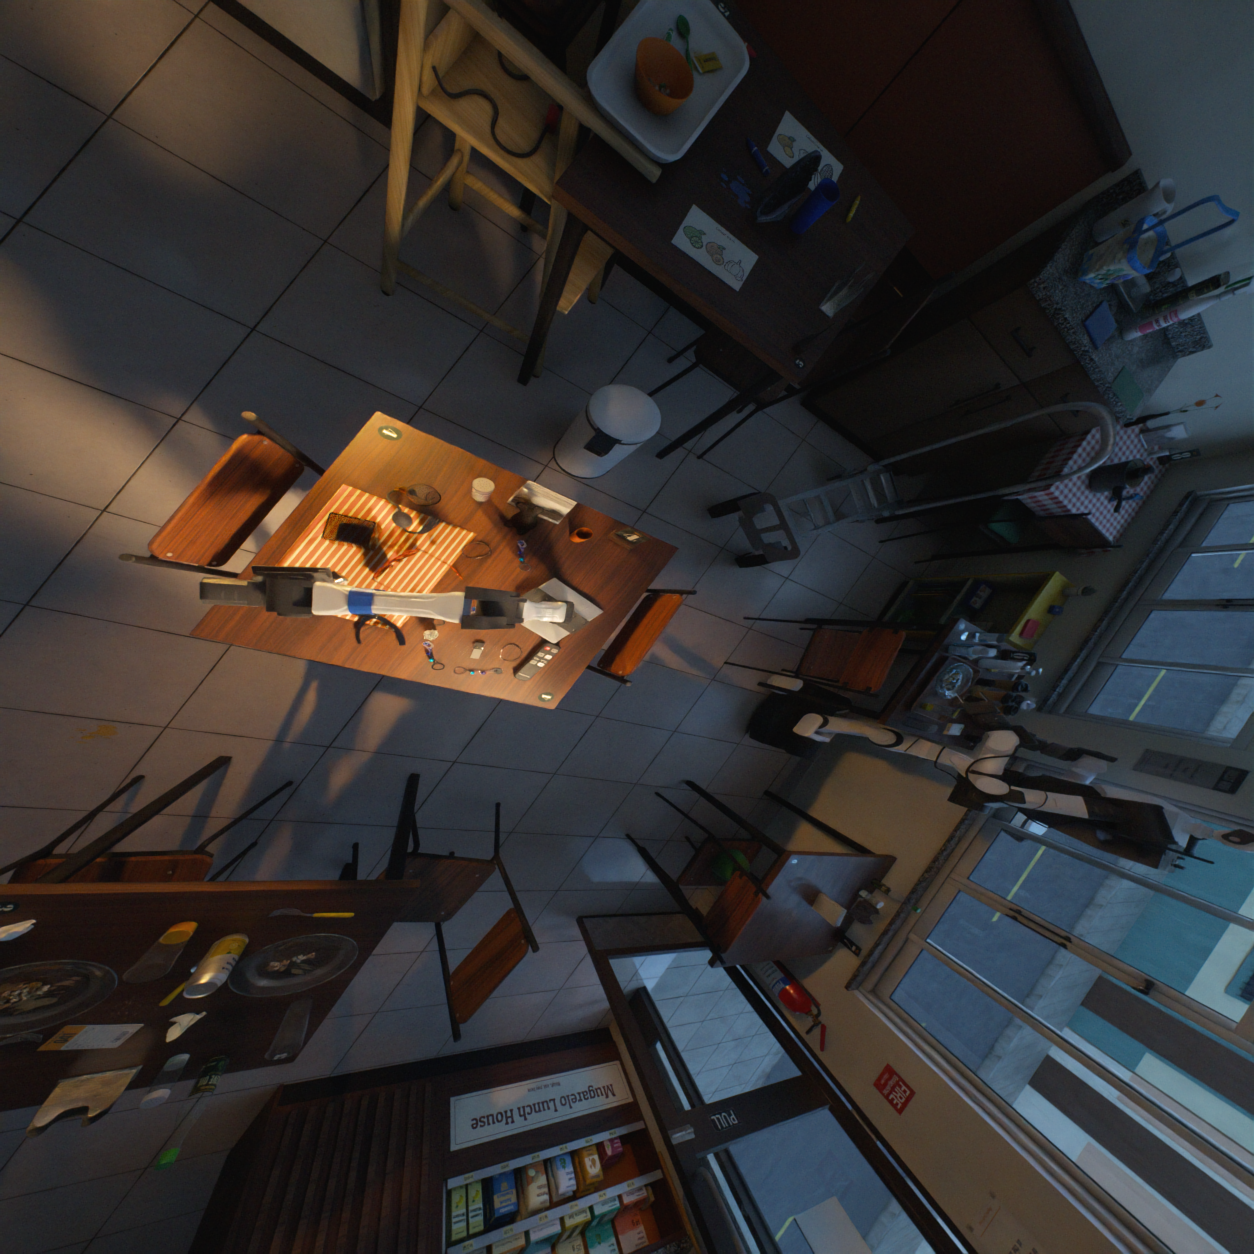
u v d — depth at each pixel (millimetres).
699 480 1840
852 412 1840
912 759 2072
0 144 956
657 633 1002
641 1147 1959
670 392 1694
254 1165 1519
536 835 1963
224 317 1160
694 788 2163
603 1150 1880
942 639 1586
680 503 1832
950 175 1153
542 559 923
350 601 465
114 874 1004
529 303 1431
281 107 1106
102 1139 1557
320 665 1454
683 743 2171
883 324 1138
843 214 998
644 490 1753
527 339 1324
